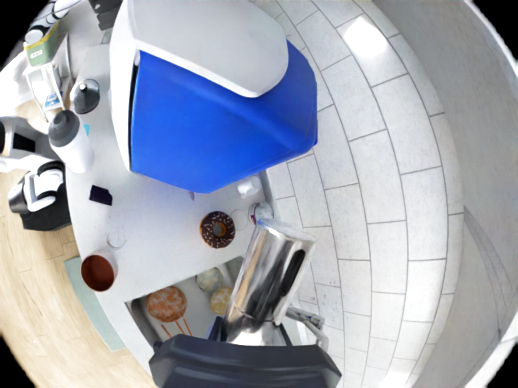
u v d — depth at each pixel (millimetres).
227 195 532
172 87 125
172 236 414
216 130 184
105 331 691
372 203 357
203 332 586
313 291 550
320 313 543
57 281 549
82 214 272
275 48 178
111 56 127
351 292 437
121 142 261
